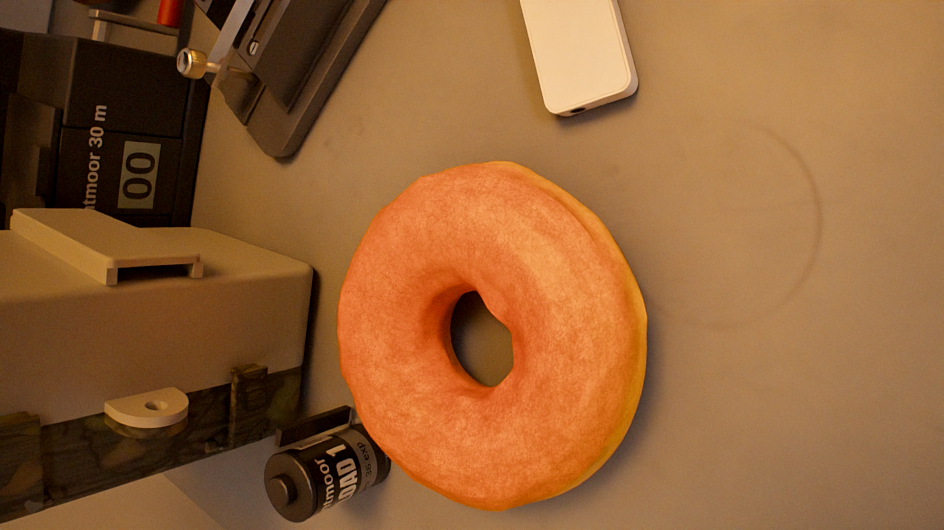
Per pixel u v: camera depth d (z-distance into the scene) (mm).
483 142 204
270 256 247
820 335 153
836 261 150
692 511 173
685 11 166
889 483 144
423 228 173
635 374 157
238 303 211
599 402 152
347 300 191
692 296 171
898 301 142
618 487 185
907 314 141
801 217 154
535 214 159
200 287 196
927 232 137
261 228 264
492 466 166
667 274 174
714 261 167
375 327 186
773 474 161
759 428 162
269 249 262
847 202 148
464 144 208
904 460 142
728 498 168
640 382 159
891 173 141
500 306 168
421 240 174
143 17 313
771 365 160
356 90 231
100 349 169
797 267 155
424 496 226
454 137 209
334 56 226
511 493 165
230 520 293
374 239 185
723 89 162
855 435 149
